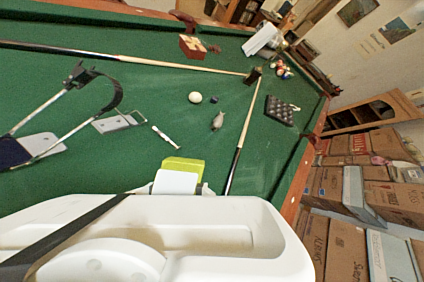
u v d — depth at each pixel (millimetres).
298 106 925
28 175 226
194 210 84
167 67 494
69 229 58
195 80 536
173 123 401
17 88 269
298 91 1065
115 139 310
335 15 1662
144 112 373
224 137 473
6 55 284
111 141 305
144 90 405
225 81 635
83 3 396
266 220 73
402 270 566
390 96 1602
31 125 254
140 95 391
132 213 79
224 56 742
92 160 274
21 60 293
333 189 1171
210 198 101
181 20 672
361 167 1219
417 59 1544
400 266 578
